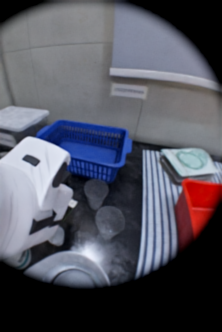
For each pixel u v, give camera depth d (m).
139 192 0.433
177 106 0.546
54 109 0.779
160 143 0.669
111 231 0.330
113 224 0.346
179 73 0.432
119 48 0.458
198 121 0.543
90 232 0.330
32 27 0.556
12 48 0.648
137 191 0.437
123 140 0.536
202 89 0.471
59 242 0.280
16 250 0.084
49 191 0.124
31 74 0.701
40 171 0.129
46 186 0.120
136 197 0.417
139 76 0.483
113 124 0.703
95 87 0.629
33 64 0.665
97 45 0.524
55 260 0.183
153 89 0.546
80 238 0.317
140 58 0.453
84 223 0.351
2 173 0.087
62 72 0.641
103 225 0.345
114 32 0.433
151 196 0.416
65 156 0.144
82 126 0.629
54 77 0.669
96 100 0.662
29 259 0.260
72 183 0.470
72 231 0.332
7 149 0.646
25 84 0.750
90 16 0.467
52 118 0.821
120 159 0.421
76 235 0.323
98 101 0.662
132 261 0.265
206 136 0.562
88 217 0.365
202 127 0.549
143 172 0.509
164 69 0.444
